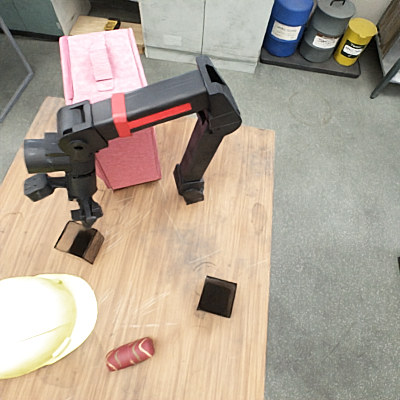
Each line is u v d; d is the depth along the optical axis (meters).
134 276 0.724
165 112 0.451
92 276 0.717
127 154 0.665
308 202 1.812
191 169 0.639
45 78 2.128
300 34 2.196
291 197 1.820
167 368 0.640
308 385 1.371
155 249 0.758
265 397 1.339
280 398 1.340
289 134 2.041
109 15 2.500
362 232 1.745
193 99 0.440
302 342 1.454
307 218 1.763
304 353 1.432
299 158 1.955
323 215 1.779
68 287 0.680
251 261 0.760
